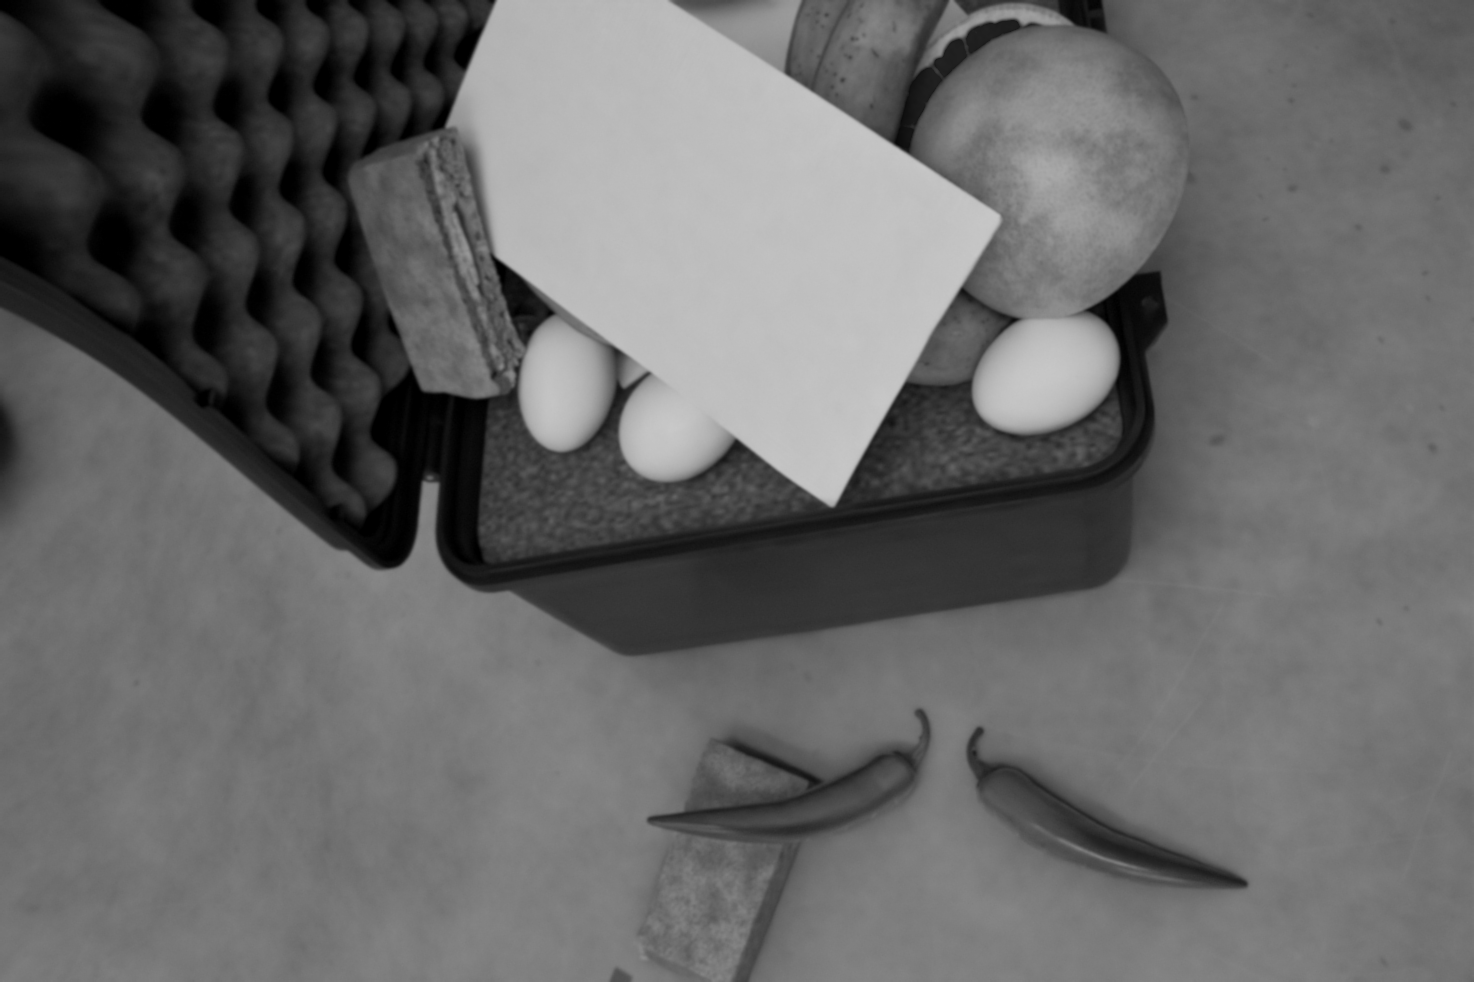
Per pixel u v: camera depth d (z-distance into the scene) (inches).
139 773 20.79
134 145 10.50
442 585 23.06
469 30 20.60
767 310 16.61
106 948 19.17
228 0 12.42
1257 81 28.42
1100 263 16.96
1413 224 26.81
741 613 21.02
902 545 19.38
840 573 20.05
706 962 19.51
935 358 18.04
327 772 21.23
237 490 23.84
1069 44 16.68
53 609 22.35
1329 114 28.04
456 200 15.78
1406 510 24.10
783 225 16.11
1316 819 21.70
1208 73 28.50
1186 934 20.86
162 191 10.77
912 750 21.83
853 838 21.38
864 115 18.24
